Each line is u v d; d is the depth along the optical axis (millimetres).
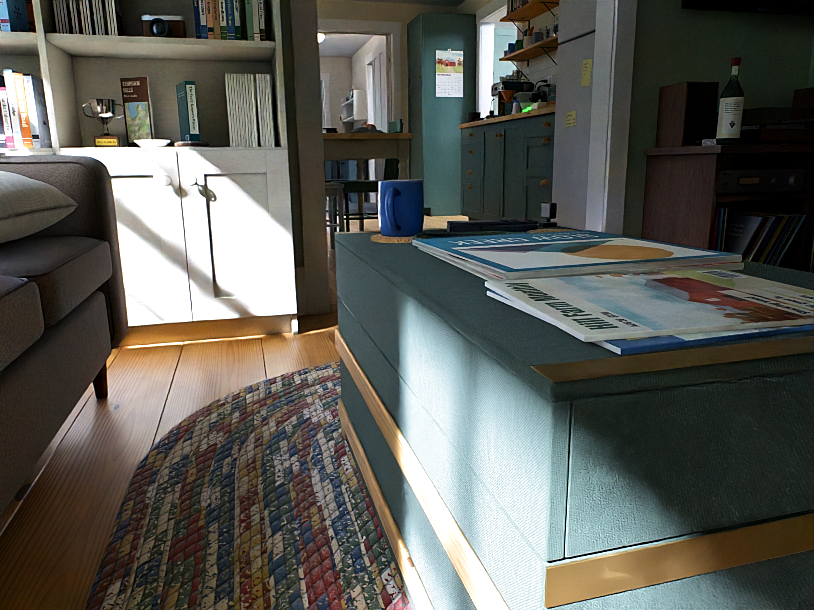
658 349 421
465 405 517
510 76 5251
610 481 390
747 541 431
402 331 713
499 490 457
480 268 701
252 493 1073
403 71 6938
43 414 940
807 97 2570
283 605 799
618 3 2444
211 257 1954
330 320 2285
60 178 1342
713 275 638
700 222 2302
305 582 848
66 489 1106
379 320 835
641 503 401
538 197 4141
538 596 404
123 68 2041
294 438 1290
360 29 6698
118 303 1460
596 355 412
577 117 3275
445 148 6622
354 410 1105
